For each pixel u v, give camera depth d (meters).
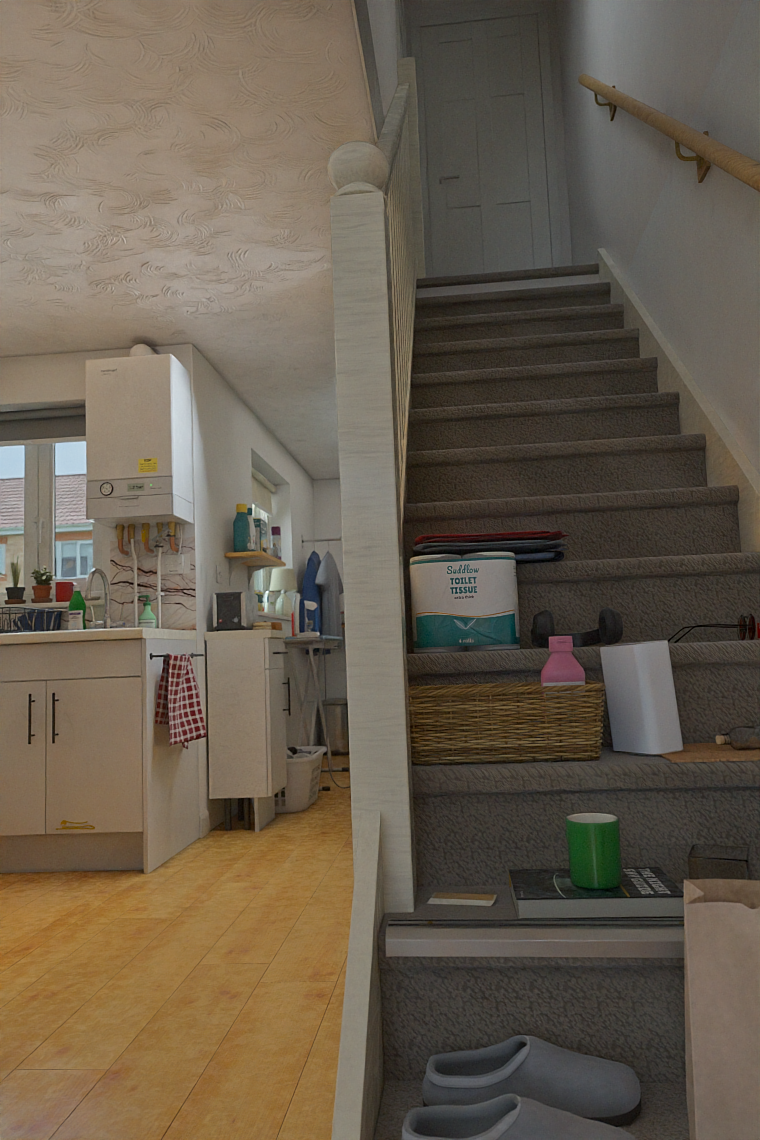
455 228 4.782
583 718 1.387
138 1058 1.628
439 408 2.580
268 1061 1.592
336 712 6.427
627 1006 1.108
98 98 2.171
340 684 6.736
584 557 2.062
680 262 2.546
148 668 3.139
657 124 2.388
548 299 3.520
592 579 1.826
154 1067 1.589
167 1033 1.731
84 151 2.394
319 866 3.042
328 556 6.124
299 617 4.923
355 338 1.331
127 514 3.534
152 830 3.102
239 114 2.258
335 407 4.932
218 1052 1.637
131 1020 1.801
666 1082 1.094
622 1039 1.105
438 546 1.844
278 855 3.238
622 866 1.340
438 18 4.907
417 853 1.372
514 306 3.531
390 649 1.276
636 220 3.098
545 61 4.817
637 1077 1.098
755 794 1.332
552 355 3.036
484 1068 1.086
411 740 1.415
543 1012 1.117
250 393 4.610
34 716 3.143
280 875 2.939
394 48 3.806
